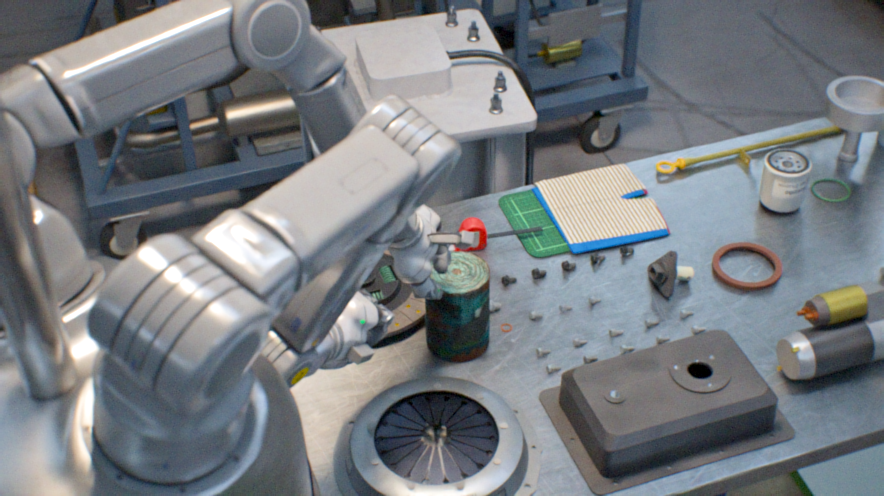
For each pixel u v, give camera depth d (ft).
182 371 3.199
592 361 6.183
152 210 11.736
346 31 8.703
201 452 3.569
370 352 5.099
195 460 3.596
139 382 3.420
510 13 12.900
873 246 6.806
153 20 4.261
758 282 6.558
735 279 6.580
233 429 3.614
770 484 8.276
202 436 3.489
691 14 14.309
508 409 5.779
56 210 4.104
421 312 6.343
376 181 3.857
